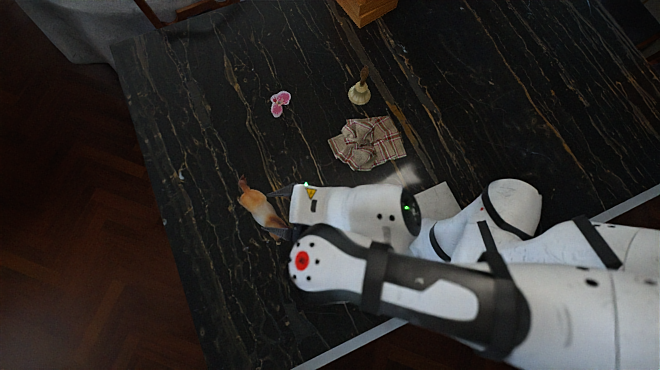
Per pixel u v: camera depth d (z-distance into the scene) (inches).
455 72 39.47
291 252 13.12
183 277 32.19
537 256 15.91
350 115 37.54
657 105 38.88
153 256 61.14
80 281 59.61
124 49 39.25
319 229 12.92
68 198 63.78
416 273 9.83
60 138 67.19
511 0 42.72
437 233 26.02
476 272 9.05
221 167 35.43
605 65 40.27
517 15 42.07
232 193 34.66
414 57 39.92
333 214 16.57
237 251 33.01
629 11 56.76
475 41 40.79
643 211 65.86
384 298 10.18
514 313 8.13
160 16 43.16
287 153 36.06
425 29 41.11
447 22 41.49
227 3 45.20
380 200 14.56
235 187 34.85
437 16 41.72
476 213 20.67
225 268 32.52
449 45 40.53
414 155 36.36
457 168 36.05
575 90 39.18
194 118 36.96
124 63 38.71
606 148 37.16
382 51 40.05
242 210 34.18
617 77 39.83
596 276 8.65
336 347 30.89
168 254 61.30
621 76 39.88
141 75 38.32
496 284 8.56
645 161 36.83
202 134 36.44
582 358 7.75
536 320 8.22
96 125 68.17
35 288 59.09
